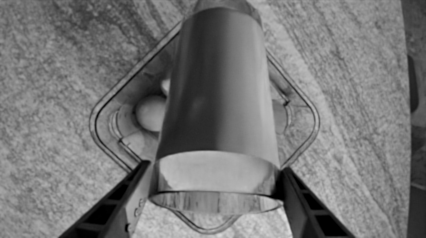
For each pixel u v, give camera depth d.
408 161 0.557
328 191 0.529
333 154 0.520
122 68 0.435
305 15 0.475
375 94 0.519
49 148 0.431
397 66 0.521
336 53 0.494
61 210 0.447
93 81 0.430
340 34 0.491
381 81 0.518
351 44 0.497
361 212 0.551
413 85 0.858
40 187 0.436
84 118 0.435
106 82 0.434
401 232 0.582
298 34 0.477
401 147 0.548
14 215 0.433
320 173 0.520
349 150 0.525
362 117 0.521
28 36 0.402
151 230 0.478
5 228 0.432
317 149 0.512
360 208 0.549
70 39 0.415
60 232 0.451
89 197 0.452
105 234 0.076
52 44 0.411
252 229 0.511
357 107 0.516
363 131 0.525
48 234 0.448
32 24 0.401
